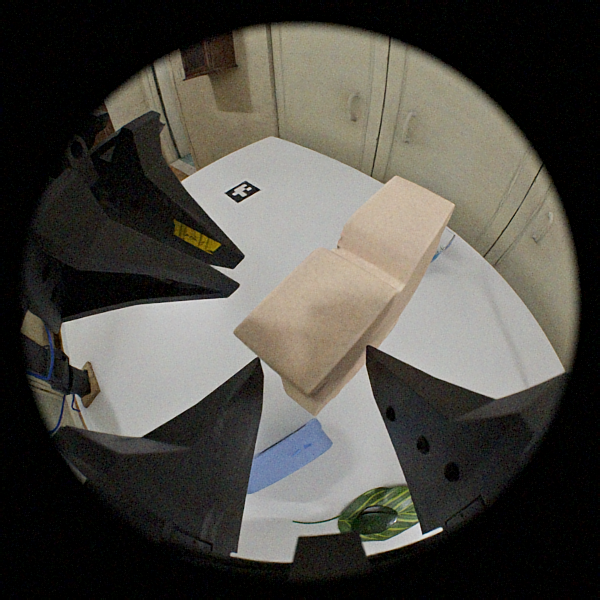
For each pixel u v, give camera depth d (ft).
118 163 0.182
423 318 1.277
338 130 2.025
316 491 0.883
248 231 1.604
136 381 1.138
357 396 1.105
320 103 1.836
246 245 1.546
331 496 0.864
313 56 1.258
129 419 1.023
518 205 1.089
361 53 0.982
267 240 1.559
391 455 0.948
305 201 1.732
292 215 1.662
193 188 1.919
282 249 1.519
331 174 1.909
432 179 1.707
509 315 1.248
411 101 1.189
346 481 0.902
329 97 1.698
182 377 1.161
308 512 0.821
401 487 0.830
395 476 0.887
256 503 0.848
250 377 0.257
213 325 1.297
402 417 0.199
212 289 0.288
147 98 3.805
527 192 0.933
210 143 3.897
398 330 1.252
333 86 1.538
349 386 1.130
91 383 1.053
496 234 1.494
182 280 0.239
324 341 0.211
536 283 1.299
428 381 0.186
